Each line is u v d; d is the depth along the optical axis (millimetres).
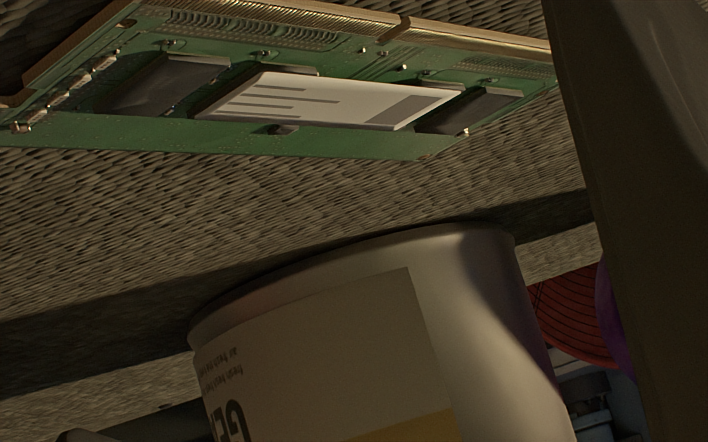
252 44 120
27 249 164
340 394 204
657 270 68
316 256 209
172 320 228
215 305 217
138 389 284
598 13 82
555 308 1707
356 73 135
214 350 218
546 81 157
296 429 206
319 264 208
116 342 232
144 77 117
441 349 207
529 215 234
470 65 143
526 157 195
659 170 71
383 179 183
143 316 219
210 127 137
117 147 135
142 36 111
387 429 202
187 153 148
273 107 134
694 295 65
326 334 206
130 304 208
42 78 113
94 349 232
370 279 207
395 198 195
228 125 138
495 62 145
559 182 217
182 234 179
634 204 72
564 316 1694
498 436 206
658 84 76
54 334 212
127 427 4552
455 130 161
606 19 81
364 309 206
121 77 118
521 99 161
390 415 203
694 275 66
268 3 113
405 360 205
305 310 208
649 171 72
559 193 225
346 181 179
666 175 70
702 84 84
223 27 114
